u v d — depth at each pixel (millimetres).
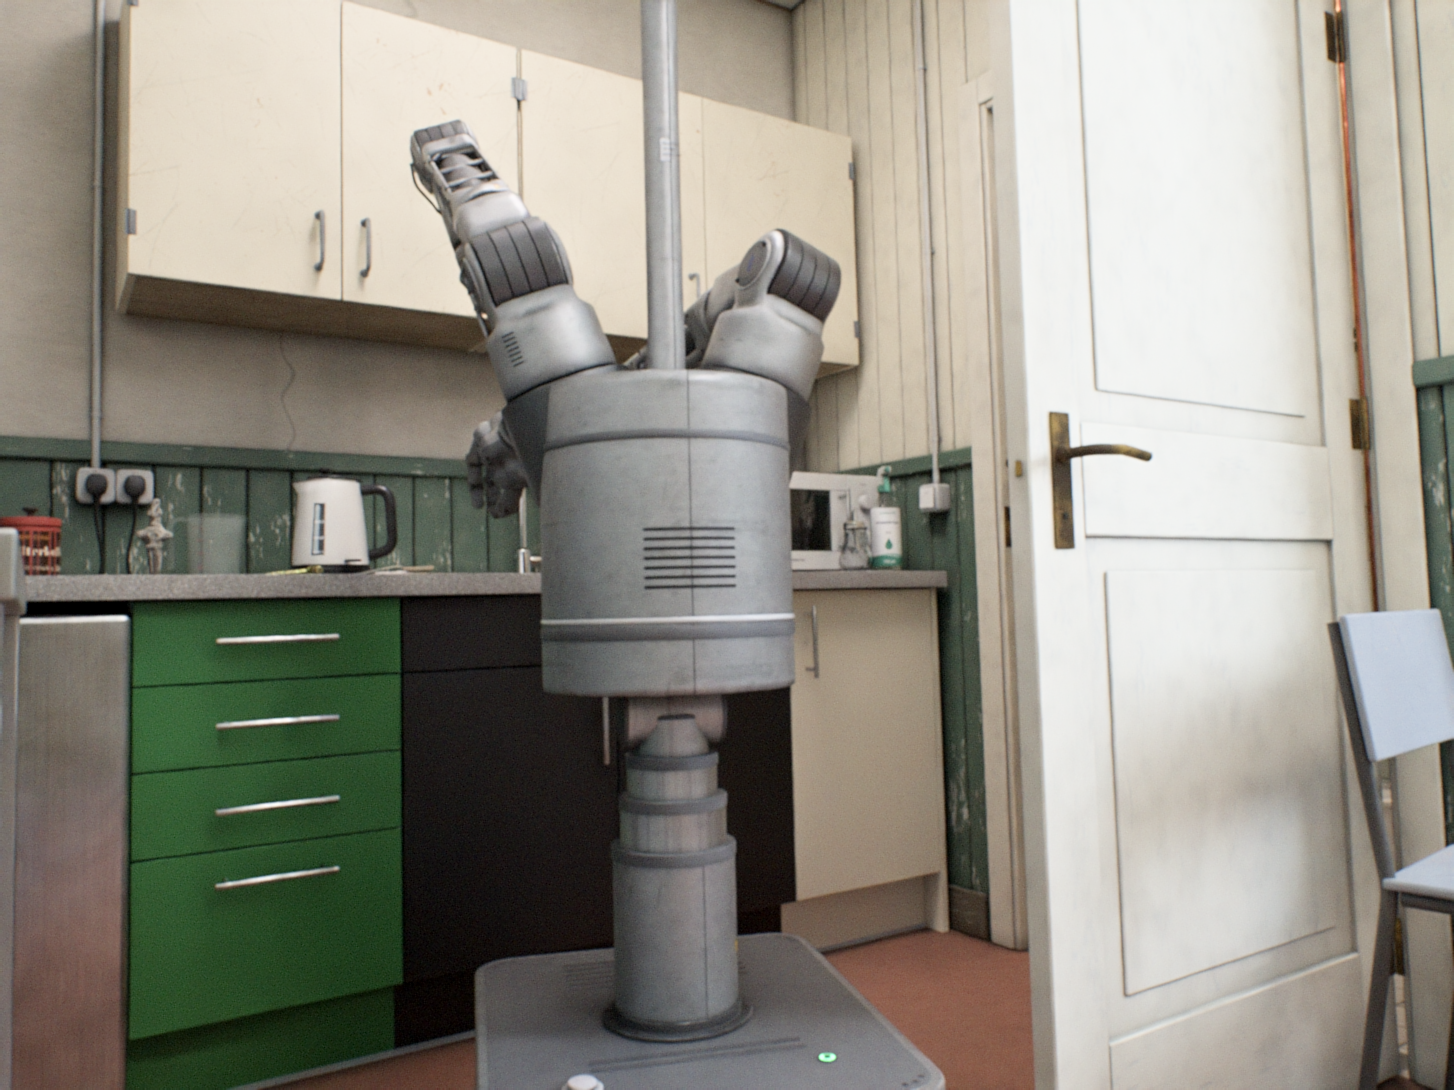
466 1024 2130
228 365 2459
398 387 2664
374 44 2365
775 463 1436
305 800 1898
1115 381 1575
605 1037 1398
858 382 3112
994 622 2638
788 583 1459
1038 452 1467
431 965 2037
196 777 1846
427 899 2041
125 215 2080
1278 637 1753
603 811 2247
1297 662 1778
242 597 1868
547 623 1427
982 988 2328
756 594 1385
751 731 2457
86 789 1725
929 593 2777
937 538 2831
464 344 2691
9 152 2259
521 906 2139
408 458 2652
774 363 1515
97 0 2354
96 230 2320
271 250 2220
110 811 1741
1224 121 1771
